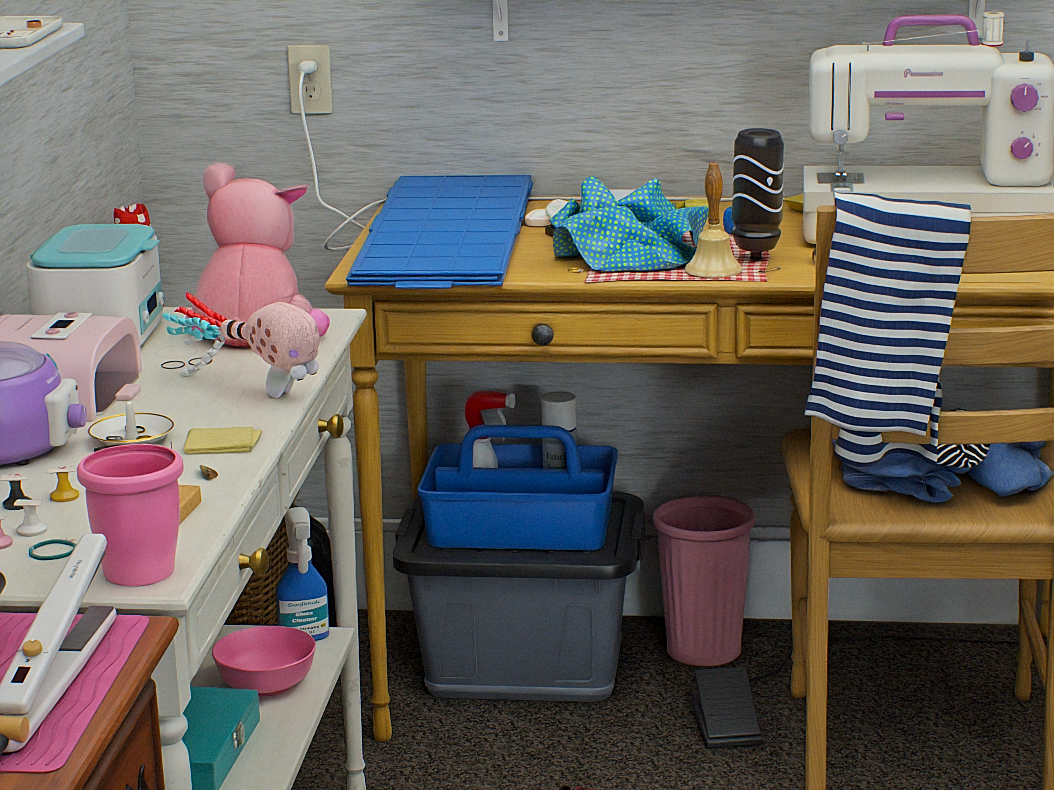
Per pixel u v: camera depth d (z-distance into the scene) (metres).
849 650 3.777
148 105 3.743
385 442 3.894
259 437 2.615
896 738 3.476
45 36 2.904
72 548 2.310
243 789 2.760
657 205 3.348
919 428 2.973
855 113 3.291
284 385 2.735
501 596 3.552
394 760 3.449
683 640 3.728
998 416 3.032
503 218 3.455
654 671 3.719
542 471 3.614
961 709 3.563
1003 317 3.163
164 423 2.633
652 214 3.339
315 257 3.798
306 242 3.791
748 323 3.207
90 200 3.505
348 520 3.154
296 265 3.806
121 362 2.849
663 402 3.814
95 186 3.530
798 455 3.392
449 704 3.624
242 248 2.925
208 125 3.743
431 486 3.646
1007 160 3.284
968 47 3.303
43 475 2.514
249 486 2.465
